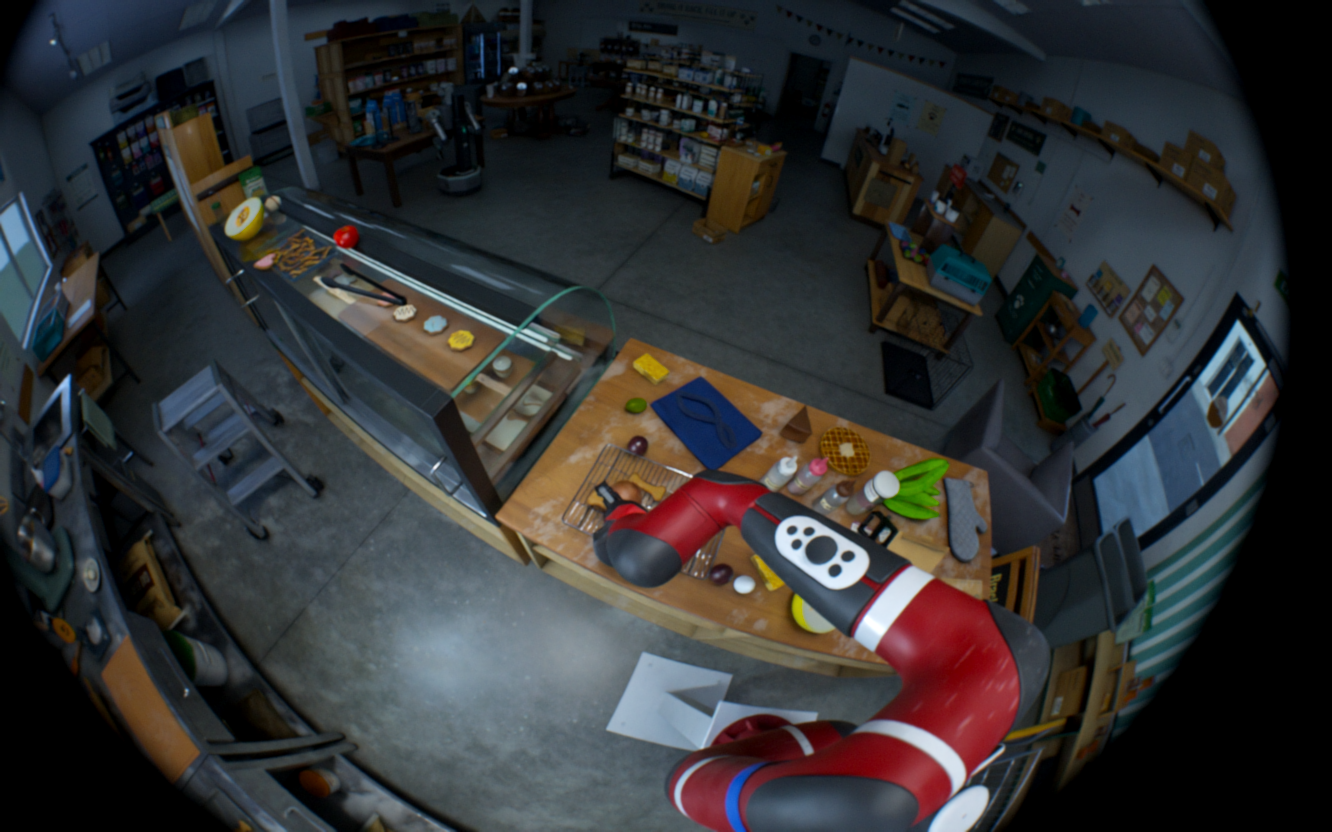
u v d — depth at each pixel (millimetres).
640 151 4869
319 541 1333
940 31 5090
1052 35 1922
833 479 959
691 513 440
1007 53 3658
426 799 497
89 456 576
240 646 765
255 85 4542
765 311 2939
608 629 1266
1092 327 1895
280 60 2834
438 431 566
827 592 259
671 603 706
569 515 859
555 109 7799
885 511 871
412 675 974
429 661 1043
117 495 763
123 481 792
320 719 659
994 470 1162
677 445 1035
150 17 1410
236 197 1807
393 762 611
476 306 754
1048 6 1458
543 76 5623
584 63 10420
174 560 797
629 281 3086
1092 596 477
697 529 431
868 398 2317
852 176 5321
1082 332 1878
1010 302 2983
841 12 6917
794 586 297
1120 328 1513
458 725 840
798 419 1041
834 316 2969
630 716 956
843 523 853
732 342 2646
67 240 1652
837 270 3540
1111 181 1680
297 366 1194
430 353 839
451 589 1317
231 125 4465
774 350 2615
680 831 483
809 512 351
